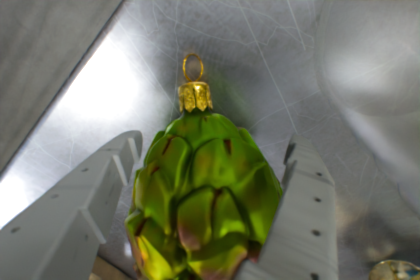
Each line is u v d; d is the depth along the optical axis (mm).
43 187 135
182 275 76
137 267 91
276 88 108
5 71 913
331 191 61
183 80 102
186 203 71
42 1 785
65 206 55
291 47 97
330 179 64
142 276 84
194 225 71
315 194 59
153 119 113
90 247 60
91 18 824
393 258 219
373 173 147
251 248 75
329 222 53
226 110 113
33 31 837
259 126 120
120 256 185
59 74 933
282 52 98
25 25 824
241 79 104
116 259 188
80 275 55
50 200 56
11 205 142
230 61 99
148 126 115
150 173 79
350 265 222
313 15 90
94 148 121
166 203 74
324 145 130
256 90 108
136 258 80
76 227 53
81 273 55
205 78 102
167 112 111
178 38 92
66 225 51
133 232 77
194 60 98
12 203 141
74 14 814
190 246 72
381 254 213
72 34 851
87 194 58
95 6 804
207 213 71
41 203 55
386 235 193
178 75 101
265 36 94
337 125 123
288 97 111
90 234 60
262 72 103
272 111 115
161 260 73
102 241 65
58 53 886
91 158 69
